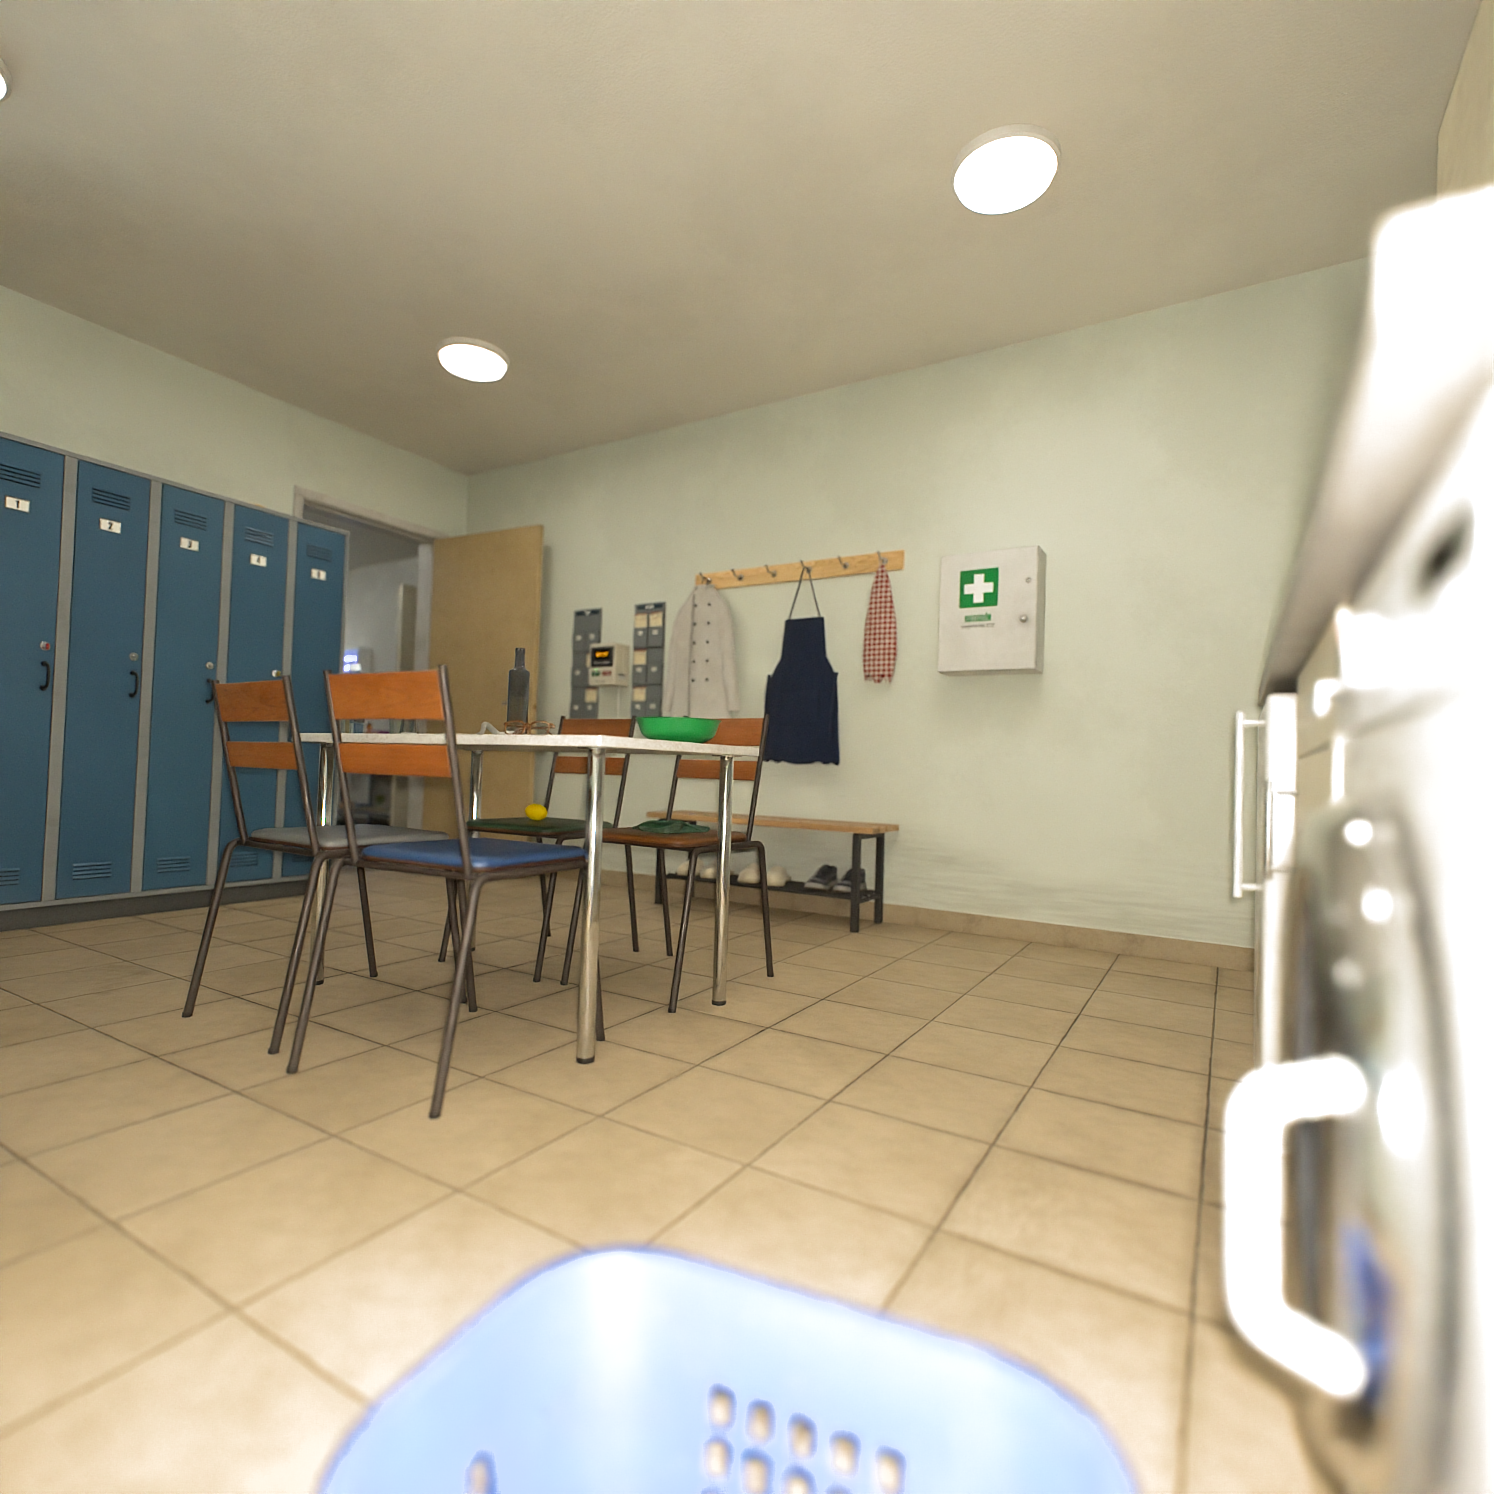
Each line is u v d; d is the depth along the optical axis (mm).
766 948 2616
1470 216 326
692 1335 670
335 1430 811
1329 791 894
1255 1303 439
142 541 3271
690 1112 1575
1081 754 3270
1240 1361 950
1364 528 604
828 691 3800
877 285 3090
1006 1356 593
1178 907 3070
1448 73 2123
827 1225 1199
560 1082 1702
